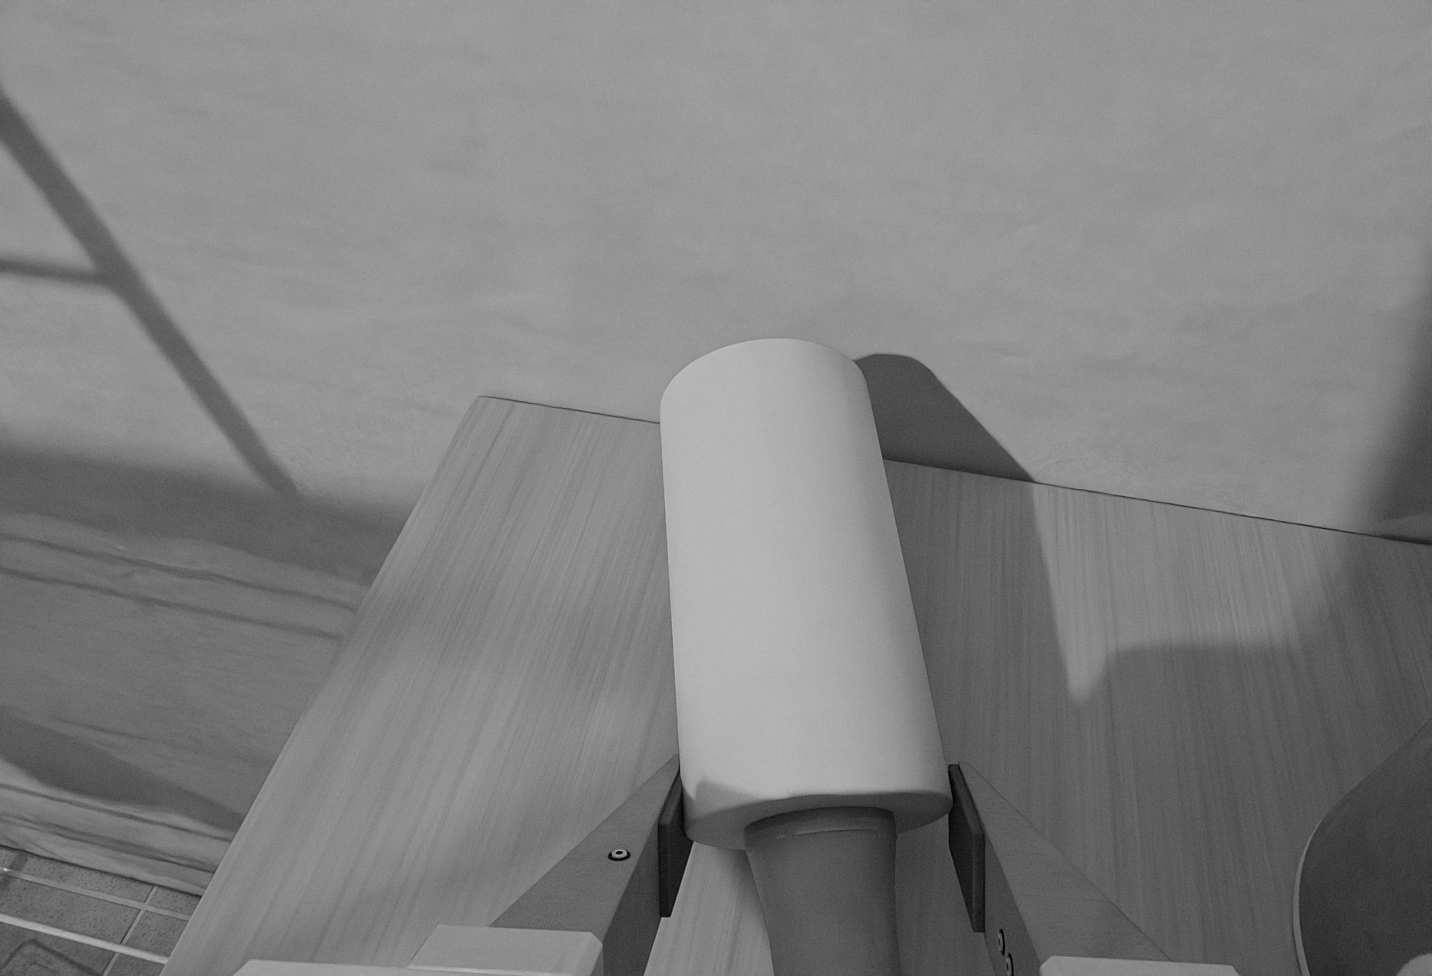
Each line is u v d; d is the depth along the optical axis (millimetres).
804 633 172
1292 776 212
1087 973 108
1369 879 165
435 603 244
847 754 161
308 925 193
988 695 226
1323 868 183
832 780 158
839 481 192
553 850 203
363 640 237
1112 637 236
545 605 244
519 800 210
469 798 210
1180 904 194
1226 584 247
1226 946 189
